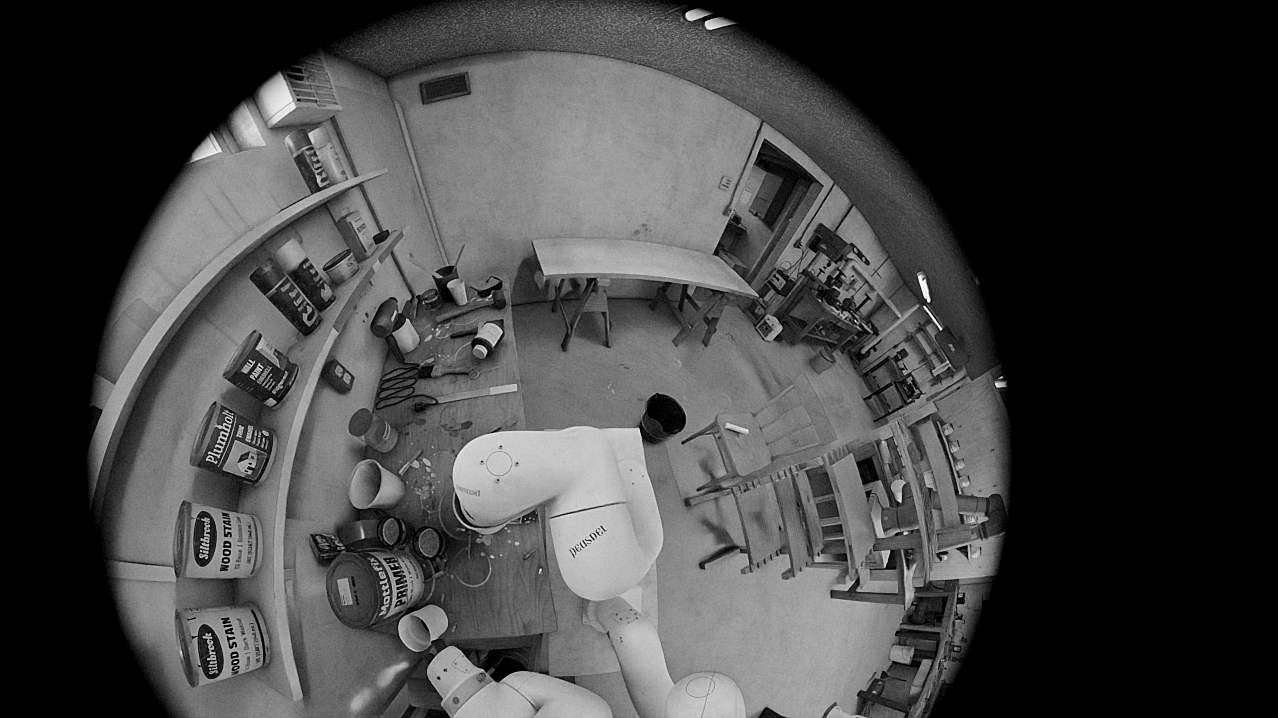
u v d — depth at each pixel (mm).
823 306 1388
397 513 561
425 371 716
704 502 1397
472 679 191
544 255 1232
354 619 297
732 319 2173
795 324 1961
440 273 810
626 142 703
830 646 791
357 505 454
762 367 1886
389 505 528
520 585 504
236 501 188
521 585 504
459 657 217
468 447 180
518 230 1371
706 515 1364
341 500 498
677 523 1355
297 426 249
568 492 185
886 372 1580
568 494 185
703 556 1267
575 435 200
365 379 659
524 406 1664
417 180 756
